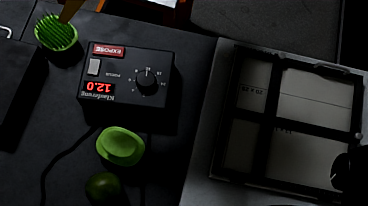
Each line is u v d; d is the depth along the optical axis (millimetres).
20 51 736
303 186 718
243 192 731
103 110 782
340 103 788
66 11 514
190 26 1795
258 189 735
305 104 780
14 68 724
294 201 734
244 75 787
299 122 762
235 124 754
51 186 727
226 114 748
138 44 832
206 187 728
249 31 1815
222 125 740
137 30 842
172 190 745
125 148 690
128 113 784
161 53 759
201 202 719
